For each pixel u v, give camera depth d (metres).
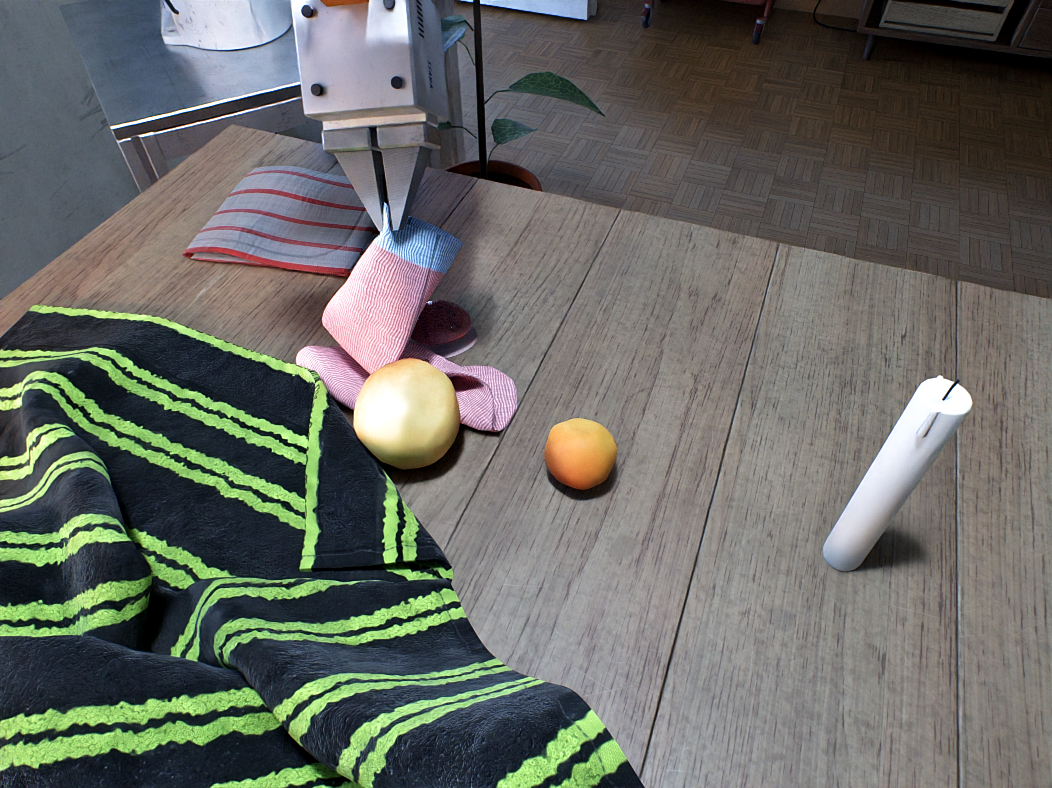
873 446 0.482
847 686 0.379
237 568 0.420
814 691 0.378
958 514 0.448
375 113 0.396
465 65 2.519
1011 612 0.406
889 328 0.557
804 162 2.101
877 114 2.281
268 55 0.930
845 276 0.598
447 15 1.732
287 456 0.473
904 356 0.537
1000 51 2.332
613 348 0.544
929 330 0.555
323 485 0.439
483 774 0.249
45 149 1.536
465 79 2.450
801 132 2.212
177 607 0.391
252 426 0.490
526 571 0.423
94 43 0.952
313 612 0.384
